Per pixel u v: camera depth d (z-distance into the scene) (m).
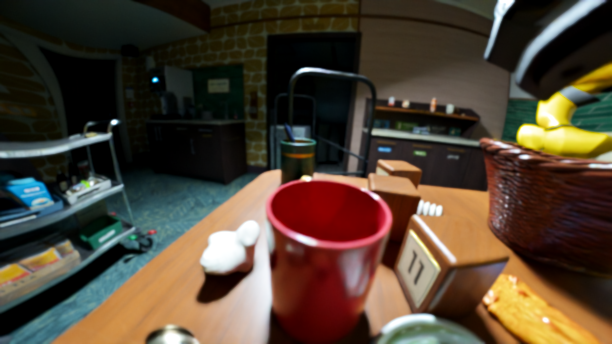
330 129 3.324
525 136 0.482
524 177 0.146
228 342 0.097
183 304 0.118
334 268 0.076
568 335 0.078
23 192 0.470
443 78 1.958
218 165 2.284
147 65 2.581
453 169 1.739
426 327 0.095
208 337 0.098
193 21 2.018
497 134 1.969
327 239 0.164
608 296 0.109
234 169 2.539
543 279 0.116
